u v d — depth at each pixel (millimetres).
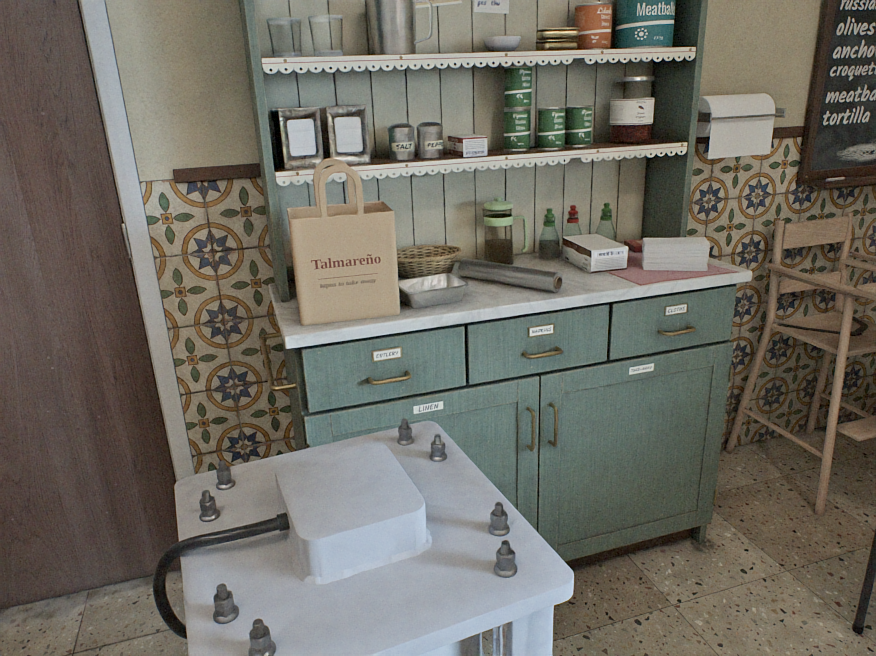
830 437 2114
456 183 1886
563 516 1835
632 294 1650
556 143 1781
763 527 2138
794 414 2656
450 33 1749
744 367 2491
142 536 1977
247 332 1862
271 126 1686
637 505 1910
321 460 915
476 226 1947
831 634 1719
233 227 1760
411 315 1510
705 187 2180
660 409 1820
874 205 2433
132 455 1889
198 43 1599
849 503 2240
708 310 1756
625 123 1842
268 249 1807
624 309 1671
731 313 1784
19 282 1659
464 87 1806
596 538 1896
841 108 2218
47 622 1870
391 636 689
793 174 2274
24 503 1838
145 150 1638
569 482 1803
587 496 1839
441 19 1731
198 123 1655
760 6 2032
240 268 1800
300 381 1487
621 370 1730
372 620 711
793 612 1795
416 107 1784
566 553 1878
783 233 2246
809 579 1910
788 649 1680
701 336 1777
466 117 1834
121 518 1939
